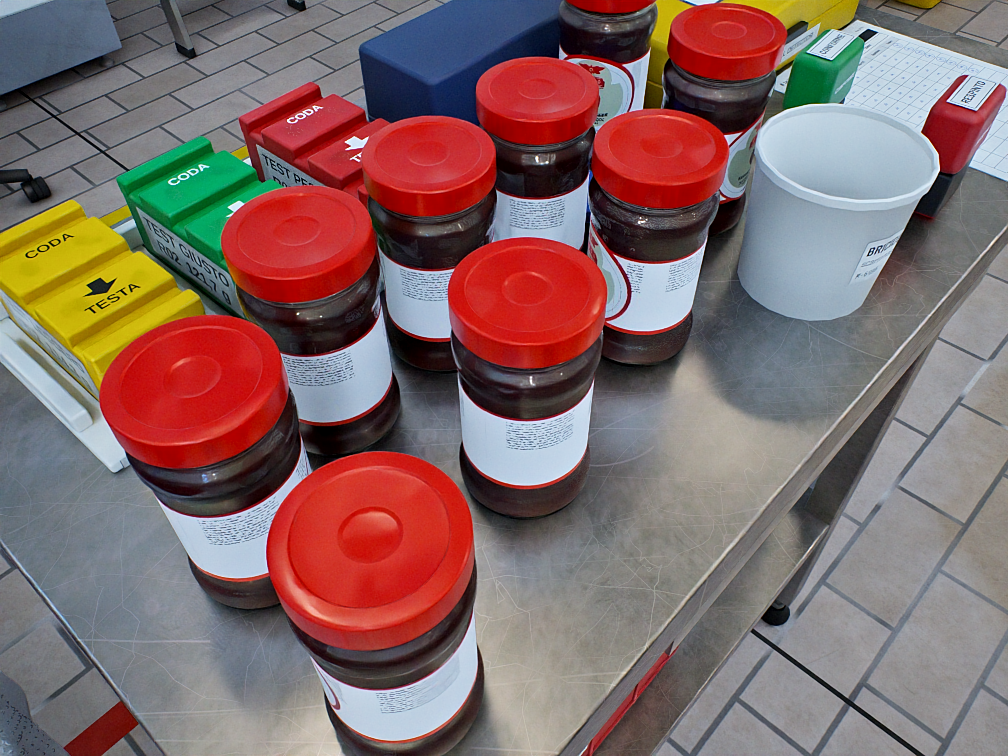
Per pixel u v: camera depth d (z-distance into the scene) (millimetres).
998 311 1792
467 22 588
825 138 509
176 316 429
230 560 354
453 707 321
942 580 1383
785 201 459
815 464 471
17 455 450
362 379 411
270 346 323
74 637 383
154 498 430
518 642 377
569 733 351
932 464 1534
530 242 362
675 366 486
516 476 391
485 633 380
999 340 1737
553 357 329
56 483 437
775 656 1300
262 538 349
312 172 519
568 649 374
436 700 305
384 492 279
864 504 1480
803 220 458
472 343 334
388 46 567
